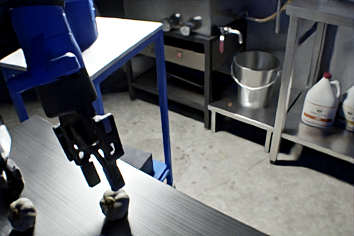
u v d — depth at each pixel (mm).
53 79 387
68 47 395
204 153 1869
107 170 425
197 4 1646
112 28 1096
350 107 1566
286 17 1954
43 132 650
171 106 2275
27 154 595
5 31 3869
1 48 3386
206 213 475
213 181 1689
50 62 349
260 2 2004
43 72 347
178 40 2204
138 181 532
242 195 1603
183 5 1700
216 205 1560
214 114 1937
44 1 372
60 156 588
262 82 1733
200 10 1655
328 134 1615
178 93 2106
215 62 1832
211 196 1608
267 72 1690
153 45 1945
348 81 1920
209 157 1840
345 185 1613
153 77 2295
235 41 1963
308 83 2001
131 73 2221
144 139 1991
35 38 374
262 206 1540
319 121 1638
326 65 1957
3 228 456
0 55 3221
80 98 402
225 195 1609
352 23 1126
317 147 1558
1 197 507
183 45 2130
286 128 1670
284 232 1411
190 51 1803
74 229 457
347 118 1604
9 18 3849
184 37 1772
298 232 1406
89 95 413
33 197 507
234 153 1858
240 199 1583
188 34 1705
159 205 490
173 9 1752
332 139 1581
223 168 1764
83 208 488
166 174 1470
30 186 528
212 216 470
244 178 1697
